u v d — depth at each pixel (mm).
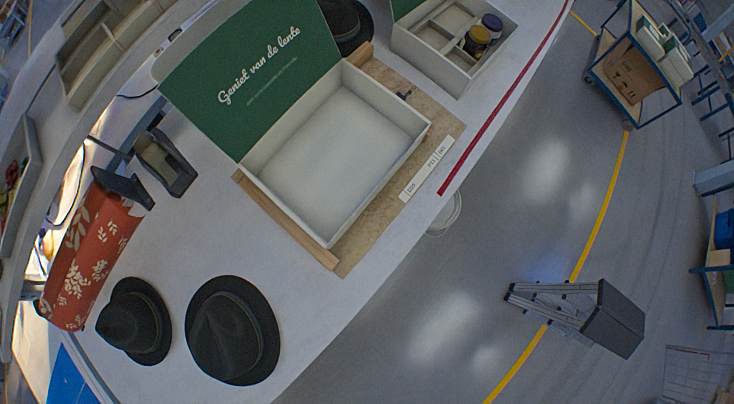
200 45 365
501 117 720
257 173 651
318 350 611
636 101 1475
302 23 474
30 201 269
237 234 661
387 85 701
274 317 606
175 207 673
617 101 1550
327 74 596
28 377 501
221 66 413
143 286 625
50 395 502
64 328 483
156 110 788
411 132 650
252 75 467
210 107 440
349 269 618
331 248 627
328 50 556
